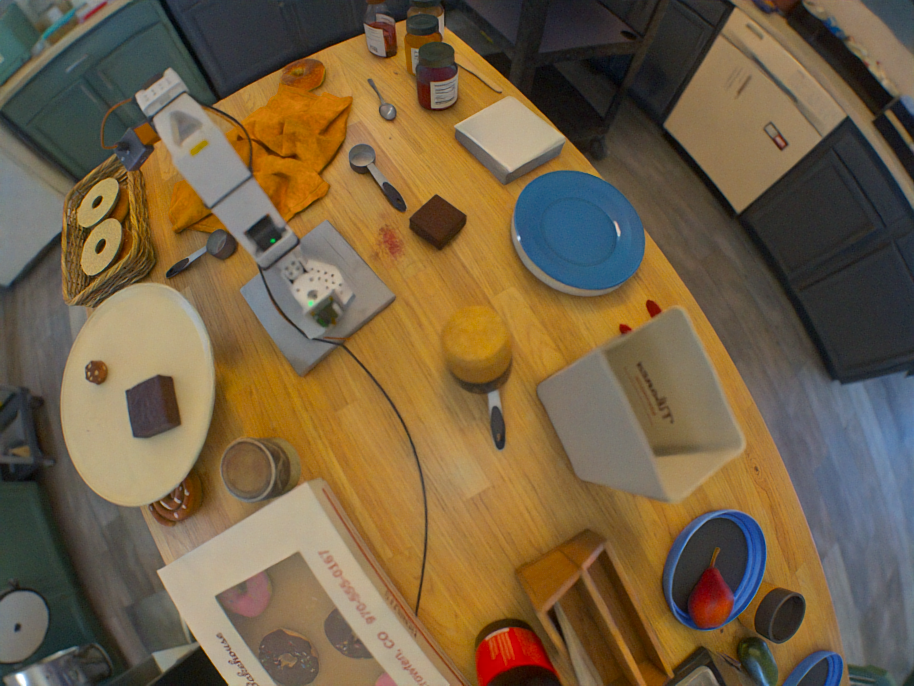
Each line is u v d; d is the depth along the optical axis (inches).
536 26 32.95
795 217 47.67
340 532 15.37
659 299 20.49
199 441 14.33
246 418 18.92
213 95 65.21
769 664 13.73
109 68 43.46
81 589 46.07
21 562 34.66
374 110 23.43
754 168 49.76
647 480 10.94
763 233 55.67
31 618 23.20
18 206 44.77
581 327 20.08
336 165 22.34
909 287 31.45
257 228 14.73
